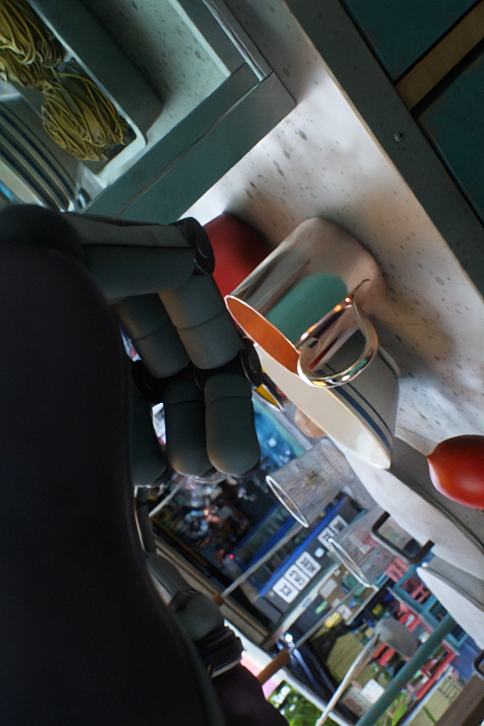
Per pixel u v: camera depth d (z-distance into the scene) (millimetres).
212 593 8982
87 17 429
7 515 68
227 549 11206
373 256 403
